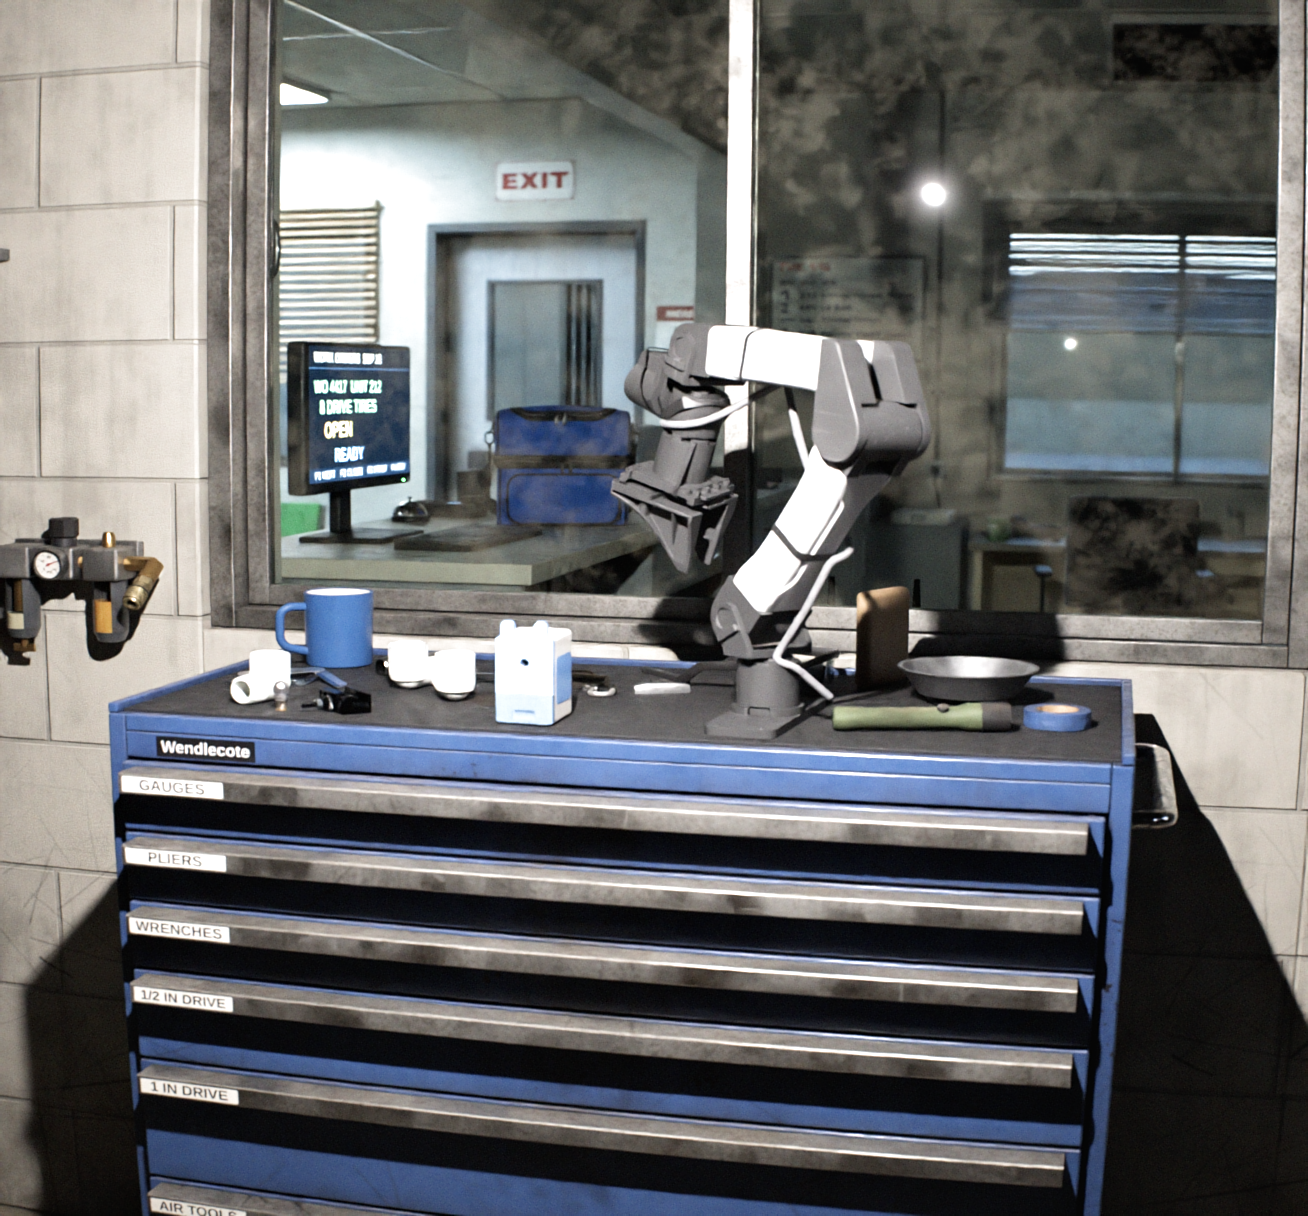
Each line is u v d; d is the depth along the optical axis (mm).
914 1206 1749
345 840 1826
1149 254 7232
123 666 2491
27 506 2492
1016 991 1664
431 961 1787
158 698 1956
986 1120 1722
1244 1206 2254
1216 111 7132
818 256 7542
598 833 1767
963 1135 1729
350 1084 1867
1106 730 1824
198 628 2459
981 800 1700
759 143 2280
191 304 2398
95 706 2510
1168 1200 2274
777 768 1742
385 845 1818
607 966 1747
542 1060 1813
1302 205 2111
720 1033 1755
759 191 2292
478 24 4239
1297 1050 2213
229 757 1862
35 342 2457
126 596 2347
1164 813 1727
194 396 2415
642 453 5531
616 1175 1813
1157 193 7174
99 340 2435
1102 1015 1702
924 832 1663
